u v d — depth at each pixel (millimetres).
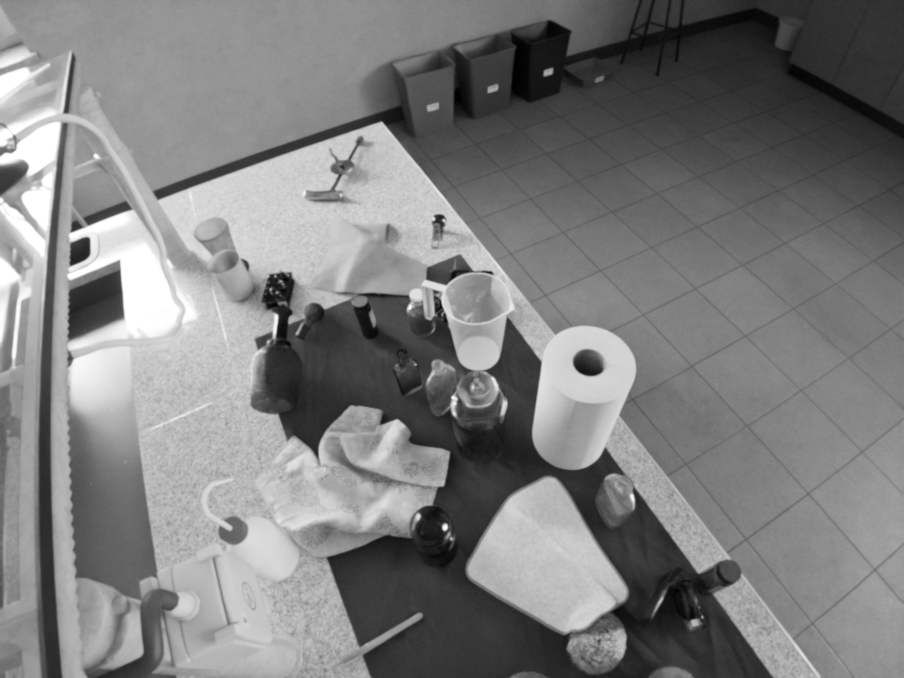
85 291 1217
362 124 3031
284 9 2377
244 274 1053
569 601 693
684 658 639
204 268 1159
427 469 823
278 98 2686
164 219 1074
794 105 3034
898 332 1951
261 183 1347
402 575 731
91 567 850
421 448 848
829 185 2539
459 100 3222
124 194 990
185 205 1315
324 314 1047
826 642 1326
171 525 794
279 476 831
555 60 3011
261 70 2538
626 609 683
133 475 958
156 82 2336
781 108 3016
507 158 2817
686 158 2732
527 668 647
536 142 2898
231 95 2556
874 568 1431
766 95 3118
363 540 763
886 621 1337
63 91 755
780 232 2342
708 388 1863
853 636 1326
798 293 2109
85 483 951
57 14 1939
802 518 1548
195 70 2384
